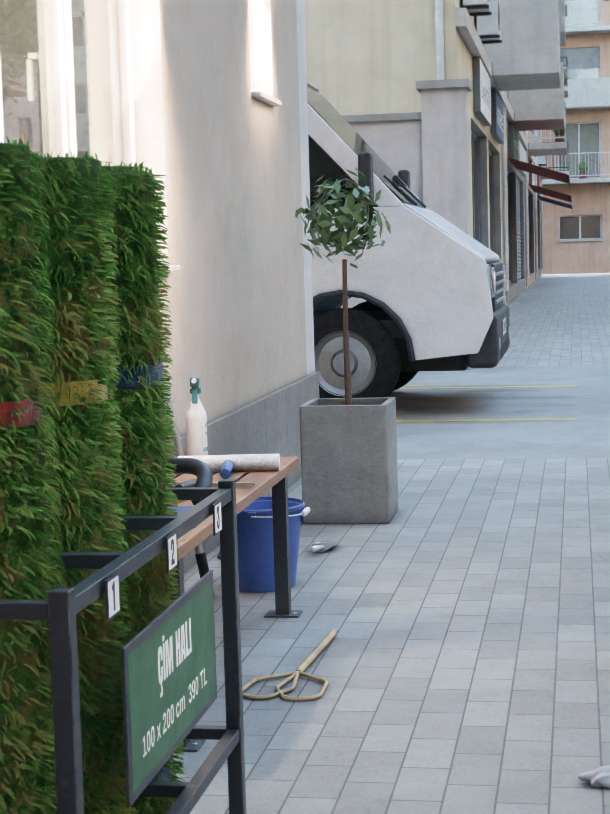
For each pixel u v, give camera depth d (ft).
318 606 15.965
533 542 19.110
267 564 16.648
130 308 6.467
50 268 5.675
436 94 46.659
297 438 25.074
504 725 11.789
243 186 21.585
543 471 25.180
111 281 6.433
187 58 18.554
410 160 47.279
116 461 5.953
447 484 24.074
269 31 23.715
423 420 33.276
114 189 6.405
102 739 5.894
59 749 4.779
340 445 20.704
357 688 12.909
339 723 11.959
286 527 15.494
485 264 33.392
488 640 14.372
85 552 5.566
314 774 10.801
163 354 6.669
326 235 20.514
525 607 15.654
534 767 10.814
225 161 20.495
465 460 26.773
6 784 5.068
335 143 33.664
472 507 21.848
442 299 33.599
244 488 13.750
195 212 18.841
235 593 7.030
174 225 17.847
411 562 18.094
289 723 11.996
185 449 17.930
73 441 5.753
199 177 19.065
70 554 5.536
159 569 6.639
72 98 15.313
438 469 25.762
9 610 4.772
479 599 16.072
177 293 17.939
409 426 32.261
